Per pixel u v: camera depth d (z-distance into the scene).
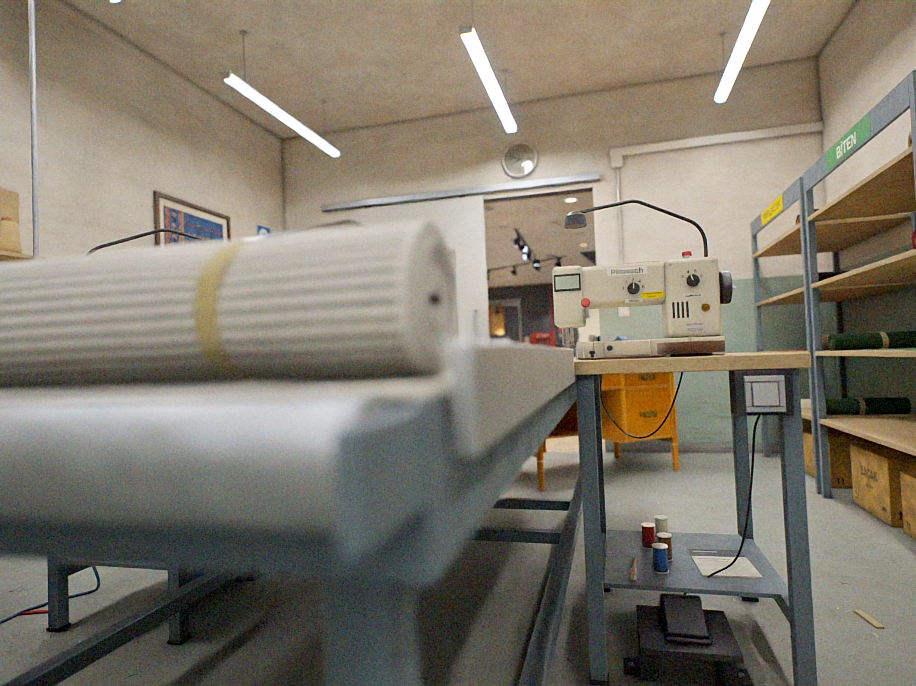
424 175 5.228
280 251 0.545
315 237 0.552
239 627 1.827
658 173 4.703
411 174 5.261
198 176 4.446
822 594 1.902
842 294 3.586
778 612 1.786
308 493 0.283
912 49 3.084
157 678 1.546
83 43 3.513
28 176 3.139
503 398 0.508
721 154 4.583
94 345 0.578
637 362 1.404
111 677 1.561
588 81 4.671
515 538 2.053
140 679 1.545
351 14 3.648
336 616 0.402
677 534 1.908
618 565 1.651
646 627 1.448
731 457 4.327
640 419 3.823
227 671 1.567
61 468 0.321
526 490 3.524
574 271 1.678
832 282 2.857
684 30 3.982
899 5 3.196
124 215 3.748
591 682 1.432
